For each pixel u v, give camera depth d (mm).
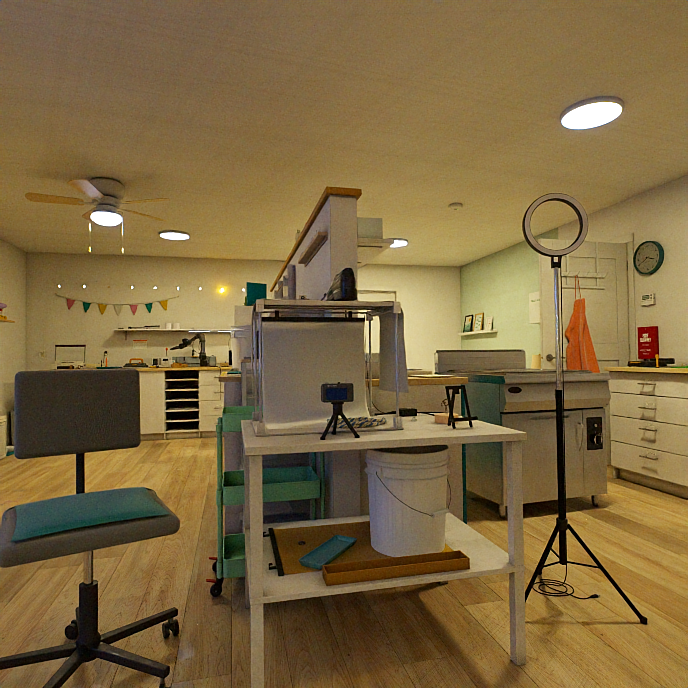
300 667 1586
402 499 1655
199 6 1995
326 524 2009
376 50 2295
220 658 1639
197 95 2667
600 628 1790
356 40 2221
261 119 2943
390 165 3673
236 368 3576
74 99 2693
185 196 4315
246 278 7084
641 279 4382
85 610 1515
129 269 6726
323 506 2179
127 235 5636
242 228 5394
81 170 3697
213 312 6965
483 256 7069
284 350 1955
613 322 4480
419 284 7691
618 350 4475
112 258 6681
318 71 2458
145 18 2062
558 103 2799
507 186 4160
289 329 1965
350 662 1609
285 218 5030
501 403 2969
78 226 5234
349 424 1535
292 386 1951
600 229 4864
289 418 1893
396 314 1706
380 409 2235
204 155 3453
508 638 1734
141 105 2765
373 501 1731
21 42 2207
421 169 3759
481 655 1638
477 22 2111
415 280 7678
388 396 2246
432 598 2028
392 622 1848
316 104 2777
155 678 1540
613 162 3668
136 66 2397
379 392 2236
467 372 3450
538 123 3037
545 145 3357
